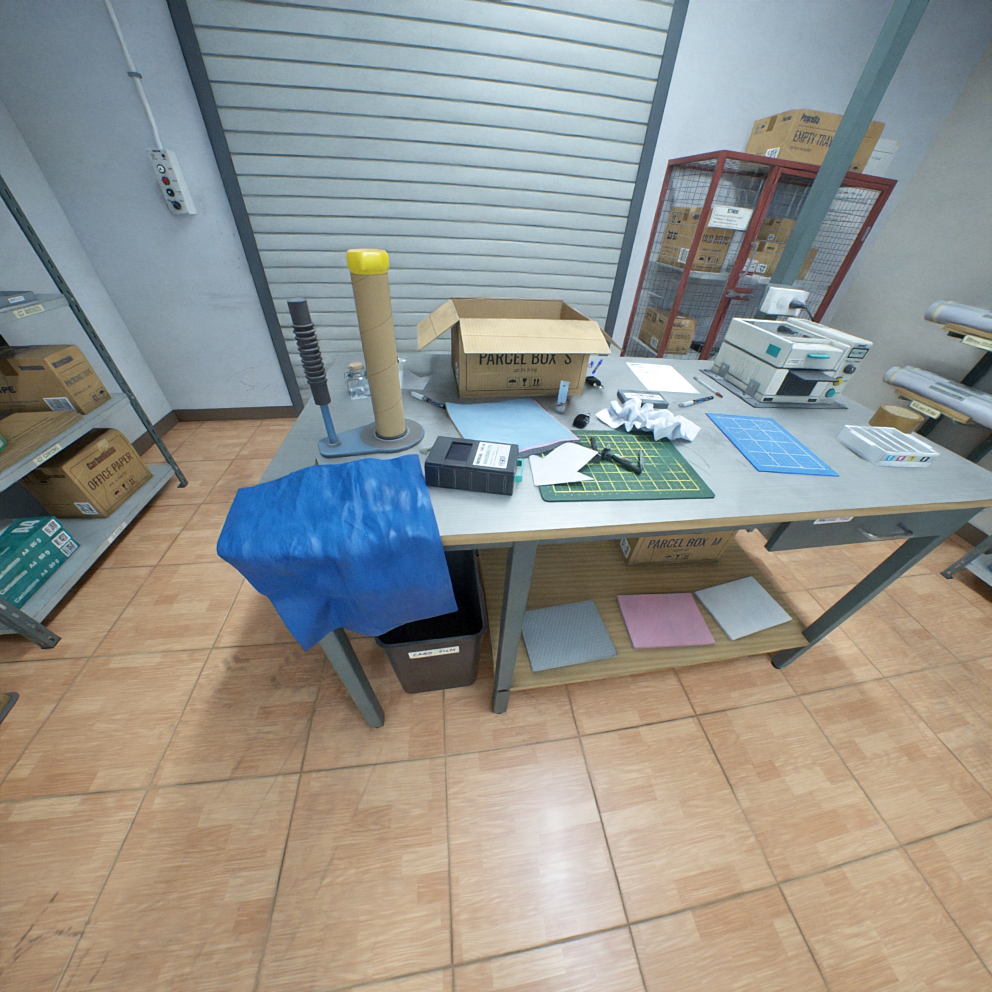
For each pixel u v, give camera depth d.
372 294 0.496
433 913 0.747
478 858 0.824
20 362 1.162
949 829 0.892
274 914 0.726
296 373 2.183
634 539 1.250
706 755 1.018
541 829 0.873
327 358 2.155
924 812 0.920
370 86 1.432
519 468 0.619
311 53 1.344
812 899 0.786
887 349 2.153
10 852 0.755
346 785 0.917
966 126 1.706
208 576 1.391
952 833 0.885
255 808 0.863
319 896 0.754
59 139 1.406
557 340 0.708
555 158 1.682
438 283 1.982
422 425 0.714
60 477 1.273
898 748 1.044
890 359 2.142
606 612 1.157
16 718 0.959
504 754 1.000
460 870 0.805
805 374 0.853
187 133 1.465
